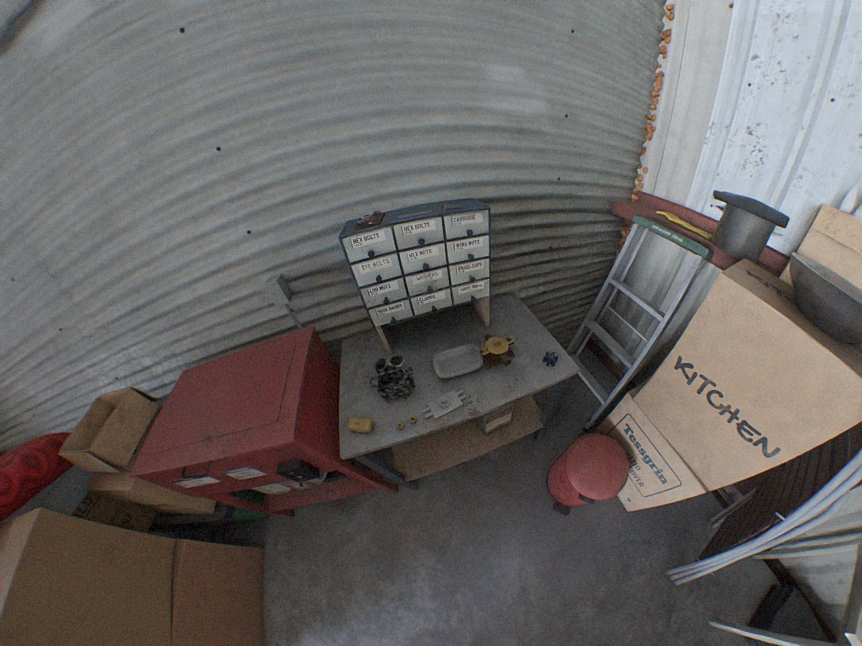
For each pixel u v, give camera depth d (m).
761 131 0.404
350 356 0.794
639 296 0.951
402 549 0.785
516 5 0.369
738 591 0.428
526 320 0.961
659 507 0.885
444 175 0.698
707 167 0.671
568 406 1.444
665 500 0.660
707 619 0.388
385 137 0.538
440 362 0.784
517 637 0.499
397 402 0.661
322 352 0.756
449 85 0.495
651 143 0.853
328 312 0.797
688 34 0.413
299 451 0.448
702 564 0.449
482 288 0.791
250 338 0.669
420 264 0.636
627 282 1.348
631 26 0.465
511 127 0.654
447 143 0.617
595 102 0.682
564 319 1.565
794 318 0.278
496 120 0.626
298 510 0.824
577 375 1.637
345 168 0.544
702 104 0.548
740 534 0.374
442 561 0.761
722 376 0.443
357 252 0.529
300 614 0.436
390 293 0.649
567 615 0.558
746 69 0.329
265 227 0.504
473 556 0.788
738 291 0.370
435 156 0.644
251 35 0.182
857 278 0.226
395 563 0.728
